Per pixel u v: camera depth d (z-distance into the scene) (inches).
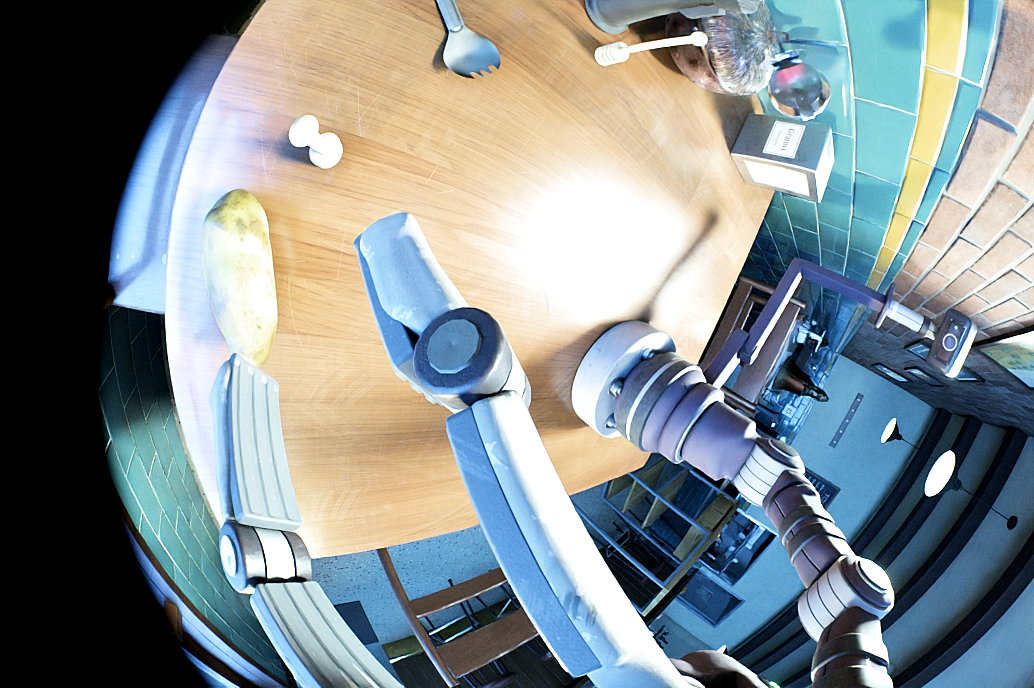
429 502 11.17
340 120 3.59
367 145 4.56
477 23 4.39
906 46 5.23
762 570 149.31
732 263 23.19
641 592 112.83
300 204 3.85
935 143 9.44
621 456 24.06
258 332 3.06
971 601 25.48
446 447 10.96
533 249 10.32
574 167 9.76
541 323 12.23
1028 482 27.70
